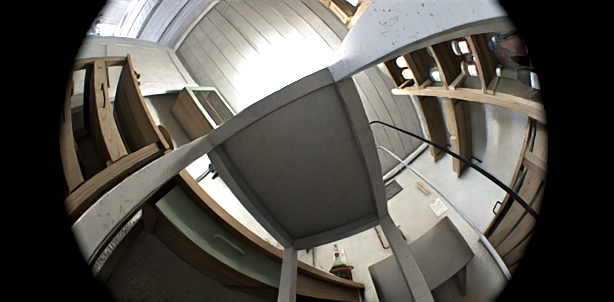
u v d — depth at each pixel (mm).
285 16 944
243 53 1083
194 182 327
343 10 673
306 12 926
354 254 996
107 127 106
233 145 287
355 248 1047
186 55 1027
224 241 318
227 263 270
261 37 1027
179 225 230
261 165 303
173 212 236
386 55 63
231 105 1265
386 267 447
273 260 408
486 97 187
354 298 526
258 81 1187
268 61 1111
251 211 313
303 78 211
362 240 1074
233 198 975
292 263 309
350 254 1022
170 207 236
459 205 575
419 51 547
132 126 276
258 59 1111
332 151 288
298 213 351
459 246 235
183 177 299
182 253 304
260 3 868
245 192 300
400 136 1342
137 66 408
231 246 325
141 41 444
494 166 347
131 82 212
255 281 310
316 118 265
